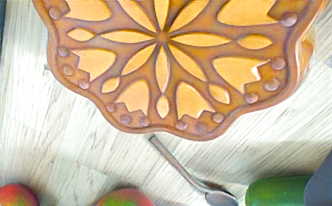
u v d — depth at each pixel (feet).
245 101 0.530
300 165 0.825
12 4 0.731
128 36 0.499
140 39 0.498
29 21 0.749
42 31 0.758
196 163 0.914
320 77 0.663
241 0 0.425
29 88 0.887
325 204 0.218
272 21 0.433
